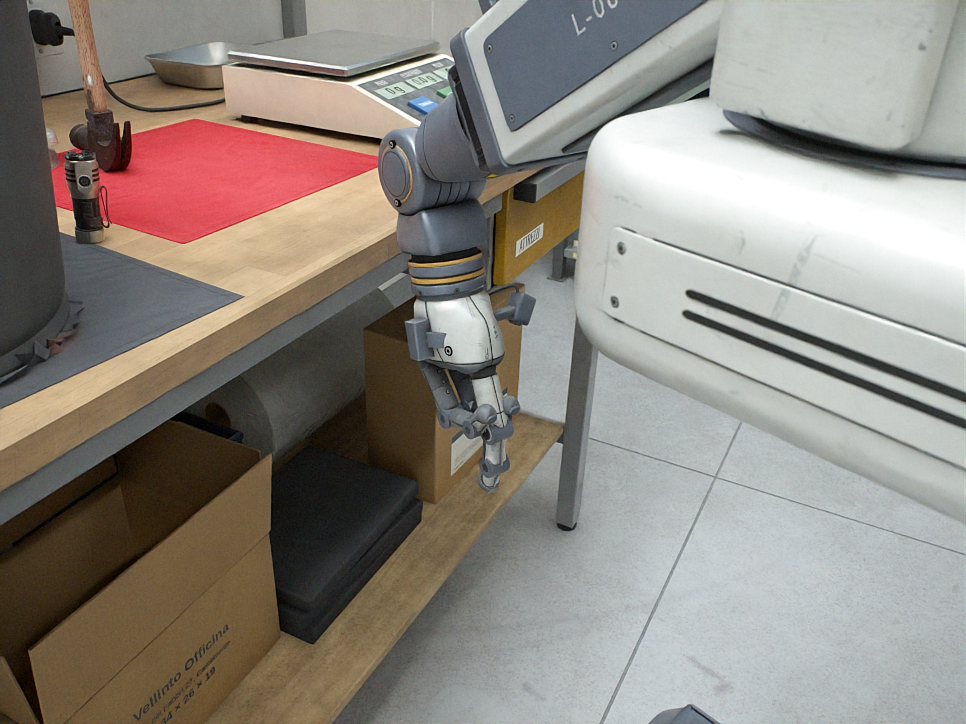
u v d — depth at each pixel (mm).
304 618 1147
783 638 1551
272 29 1554
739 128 340
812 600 1638
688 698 1427
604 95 427
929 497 263
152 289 653
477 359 645
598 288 334
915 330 247
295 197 854
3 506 508
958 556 1765
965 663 1516
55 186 855
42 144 540
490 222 1071
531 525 1798
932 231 247
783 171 290
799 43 288
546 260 3080
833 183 280
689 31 375
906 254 246
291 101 1051
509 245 1098
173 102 1188
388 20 1921
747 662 1499
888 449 266
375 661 1150
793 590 1660
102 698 871
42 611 1106
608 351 341
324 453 1430
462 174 579
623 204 309
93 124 885
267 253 727
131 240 740
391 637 1184
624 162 310
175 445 1093
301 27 1586
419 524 1395
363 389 1635
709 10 364
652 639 1537
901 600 1647
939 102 287
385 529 1301
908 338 249
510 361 1557
